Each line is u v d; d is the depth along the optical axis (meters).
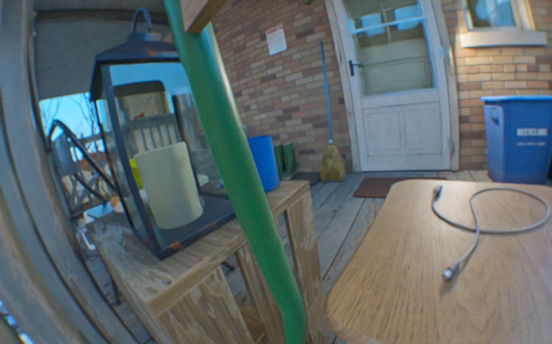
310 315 0.411
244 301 0.733
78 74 2.830
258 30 2.073
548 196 0.193
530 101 0.722
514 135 0.848
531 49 0.836
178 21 0.084
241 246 0.246
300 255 0.368
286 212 0.332
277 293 0.150
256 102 2.410
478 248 0.174
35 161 0.229
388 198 0.350
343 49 1.689
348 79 1.751
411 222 0.263
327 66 1.844
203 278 0.197
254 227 0.126
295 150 2.345
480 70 1.156
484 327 0.097
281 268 0.142
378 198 1.368
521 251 0.141
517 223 0.180
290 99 2.172
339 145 2.051
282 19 1.889
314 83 1.972
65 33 1.632
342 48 1.675
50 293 0.112
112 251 0.239
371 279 0.188
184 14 0.079
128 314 0.683
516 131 0.833
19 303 0.077
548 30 0.675
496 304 0.109
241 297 0.756
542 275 0.103
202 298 0.193
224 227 0.266
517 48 0.908
